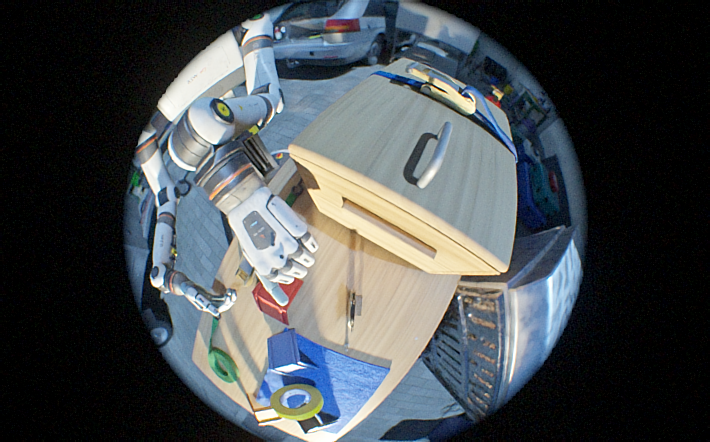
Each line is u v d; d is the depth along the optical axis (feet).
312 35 4.542
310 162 0.559
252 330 1.044
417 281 1.202
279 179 1.388
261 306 1.023
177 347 2.421
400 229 0.660
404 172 0.499
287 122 4.721
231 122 0.359
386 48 5.562
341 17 2.528
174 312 2.851
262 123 0.738
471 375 1.113
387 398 2.706
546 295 0.529
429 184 0.492
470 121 0.609
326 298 1.154
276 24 3.108
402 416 2.449
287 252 0.537
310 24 3.705
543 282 0.568
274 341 0.982
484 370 0.926
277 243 0.526
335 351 1.043
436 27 2.898
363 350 1.052
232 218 0.469
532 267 0.848
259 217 0.501
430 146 0.535
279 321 1.086
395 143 0.529
